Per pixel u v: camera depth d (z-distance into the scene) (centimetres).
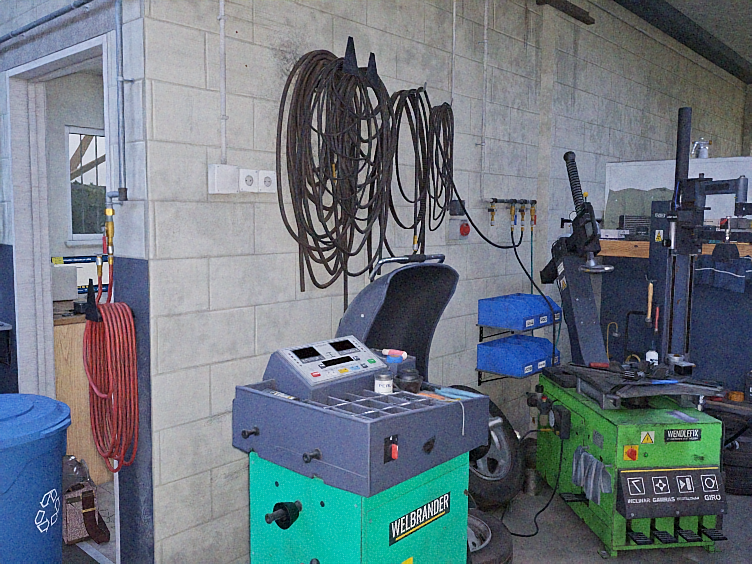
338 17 278.2
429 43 325.1
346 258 285.4
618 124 485.6
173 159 225.1
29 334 307.5
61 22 253.4
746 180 295.2
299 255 268.9
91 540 290.8
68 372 333.4
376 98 299.2
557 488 336.5
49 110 477.9
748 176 413.9
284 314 267.3
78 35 244.4
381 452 173.0
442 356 352.4
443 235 345.3
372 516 180.5
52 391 317.2
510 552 261.3
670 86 562.2
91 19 236.8
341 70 262.9
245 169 242.3
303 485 193.5
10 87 294.0
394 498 187.4
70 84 487.7
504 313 362.2
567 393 324.2
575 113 431.9
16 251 300.7
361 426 170.3
